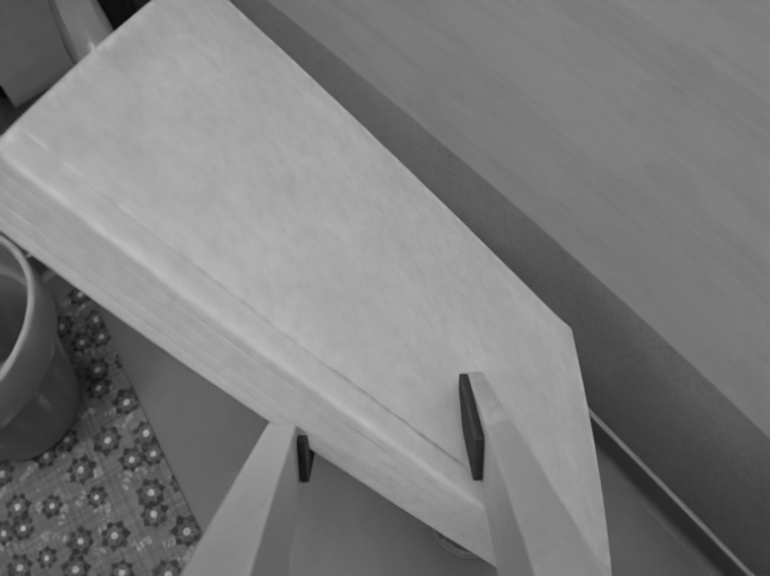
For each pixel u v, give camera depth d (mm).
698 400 516
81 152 111
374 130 707
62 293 544
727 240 395
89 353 515
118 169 116
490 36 464
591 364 626
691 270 438
